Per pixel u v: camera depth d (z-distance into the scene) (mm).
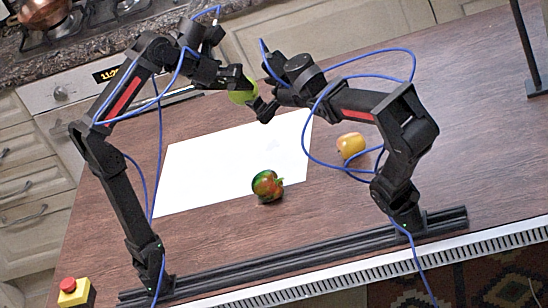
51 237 3975
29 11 3595
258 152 2994
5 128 3664
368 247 2550
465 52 2938
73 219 3121
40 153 3722
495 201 2514
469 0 3246
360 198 2703
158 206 3005
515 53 2852
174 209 2967
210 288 2680
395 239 2528
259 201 2849
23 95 3516
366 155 2806
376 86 2989
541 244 3427
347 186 2753
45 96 3513
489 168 2596
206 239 2828
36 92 3506
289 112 3065
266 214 2802
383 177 2392
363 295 3583
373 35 3345
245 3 3252
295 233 2709
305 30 3348
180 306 2697
